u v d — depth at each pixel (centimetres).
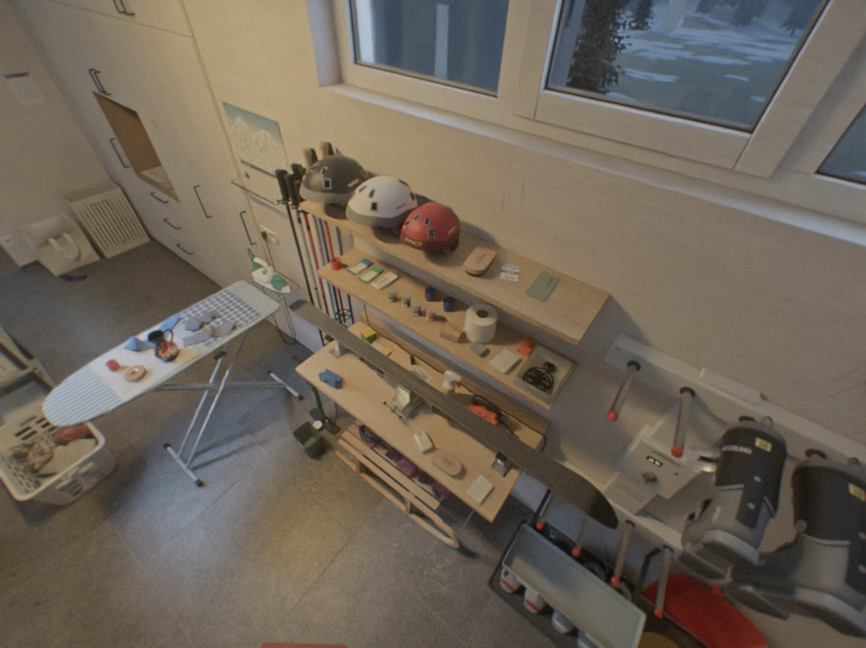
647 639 160.8
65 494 208.0
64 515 209.4
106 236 373.3
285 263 236.2
